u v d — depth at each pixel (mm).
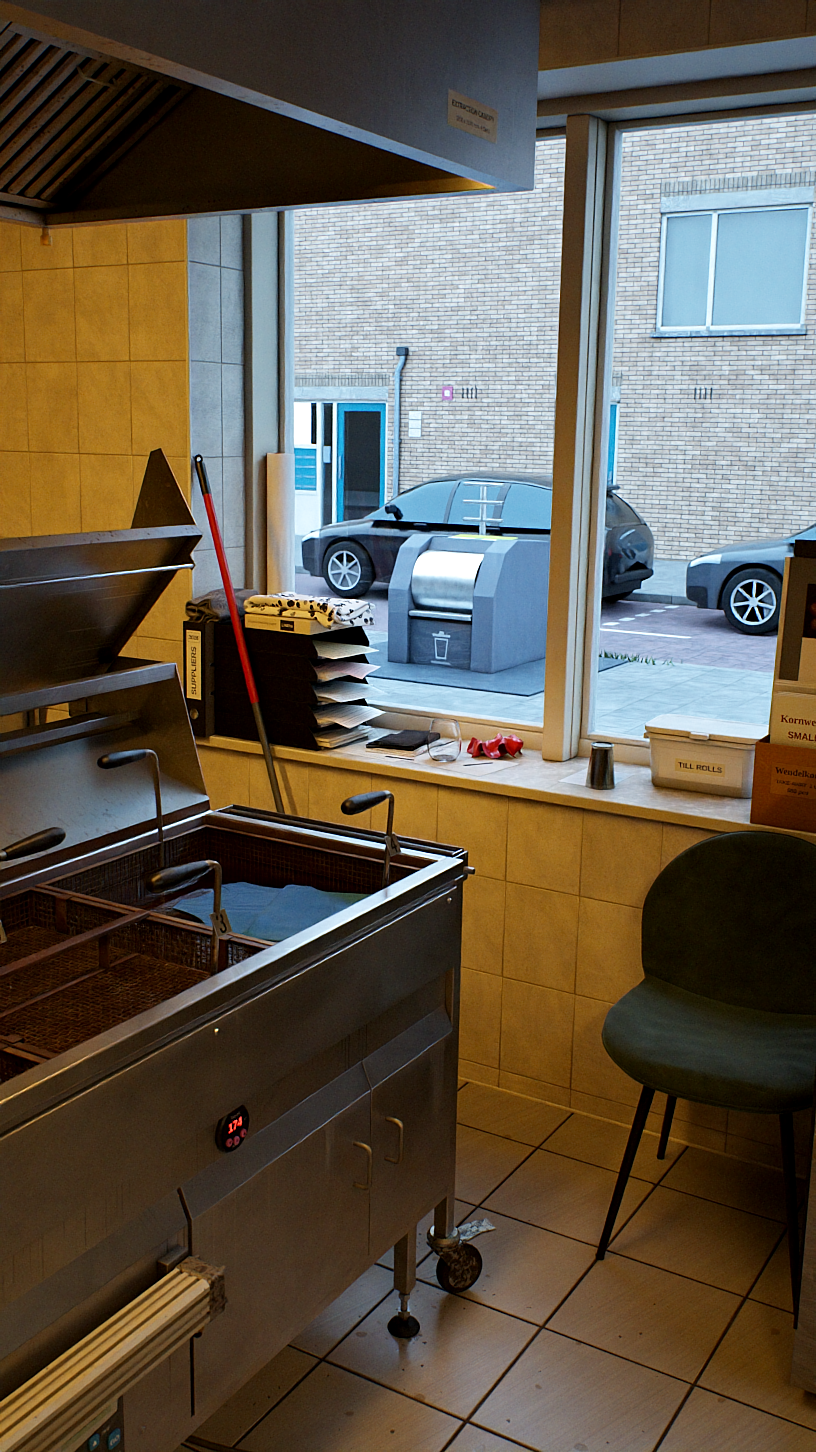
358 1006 2237
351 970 2205
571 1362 2506
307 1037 2116
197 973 2162
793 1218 2653
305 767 3691
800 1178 3145
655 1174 3150
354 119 1851
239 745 3763
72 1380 1641
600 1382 2455
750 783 3243
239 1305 2045
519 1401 2403
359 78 1849
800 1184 3119
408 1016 2431
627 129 3328
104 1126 1732
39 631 2602
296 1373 2464
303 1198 2164
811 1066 2630
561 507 3461
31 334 3938
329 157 2507
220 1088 1936
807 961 2904
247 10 1638
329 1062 2219
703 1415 2377
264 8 1664
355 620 3674
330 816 3675
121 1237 1812
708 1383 2458
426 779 3467
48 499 4012
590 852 3291
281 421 3986
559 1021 3415
